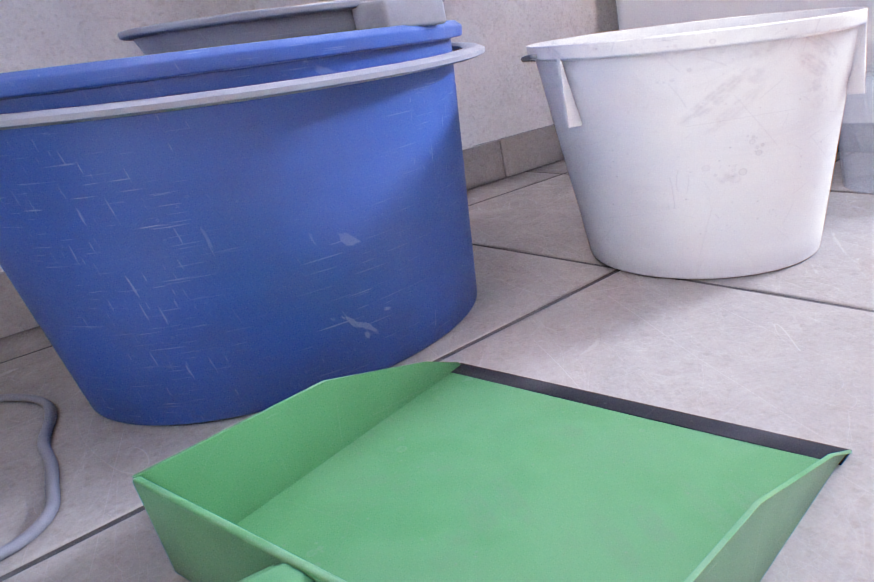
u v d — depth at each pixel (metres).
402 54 0.448
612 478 0.349
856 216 0.692
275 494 0.364
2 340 0.644
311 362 0.456
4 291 0.643
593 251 0.660
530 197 0.921
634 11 1.056
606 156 0.562
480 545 0.316
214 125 0.379
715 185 0.536
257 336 0.434
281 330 0.439
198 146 0.380
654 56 0.496
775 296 0.536
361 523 0.337
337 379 0.396
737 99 0.501
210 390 0.441
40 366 0.575
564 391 0.435
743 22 0.678
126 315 0.412
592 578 0.289
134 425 0.462
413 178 0.476
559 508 0.333
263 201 0.406
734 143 0.518
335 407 0.395
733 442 0.366
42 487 0.405
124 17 0.679
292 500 0.360
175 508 0.285
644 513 0.322
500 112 1.032
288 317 0.438
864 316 0.486
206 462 0.331
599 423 0.397
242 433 0.347
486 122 1.017
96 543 0.351
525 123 1.070
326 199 0.427
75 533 0.361
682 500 0.328
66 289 0.408
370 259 0.460
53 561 0.342
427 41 0.461
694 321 0.511
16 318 0.654
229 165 0.390
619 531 0.313
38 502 0.391
